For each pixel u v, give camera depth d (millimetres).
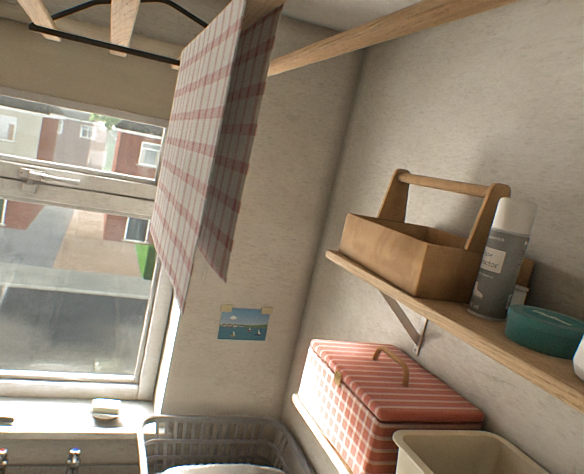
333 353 1014
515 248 699
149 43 1294
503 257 703
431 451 793
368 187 1382
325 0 1243
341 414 913
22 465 1472
